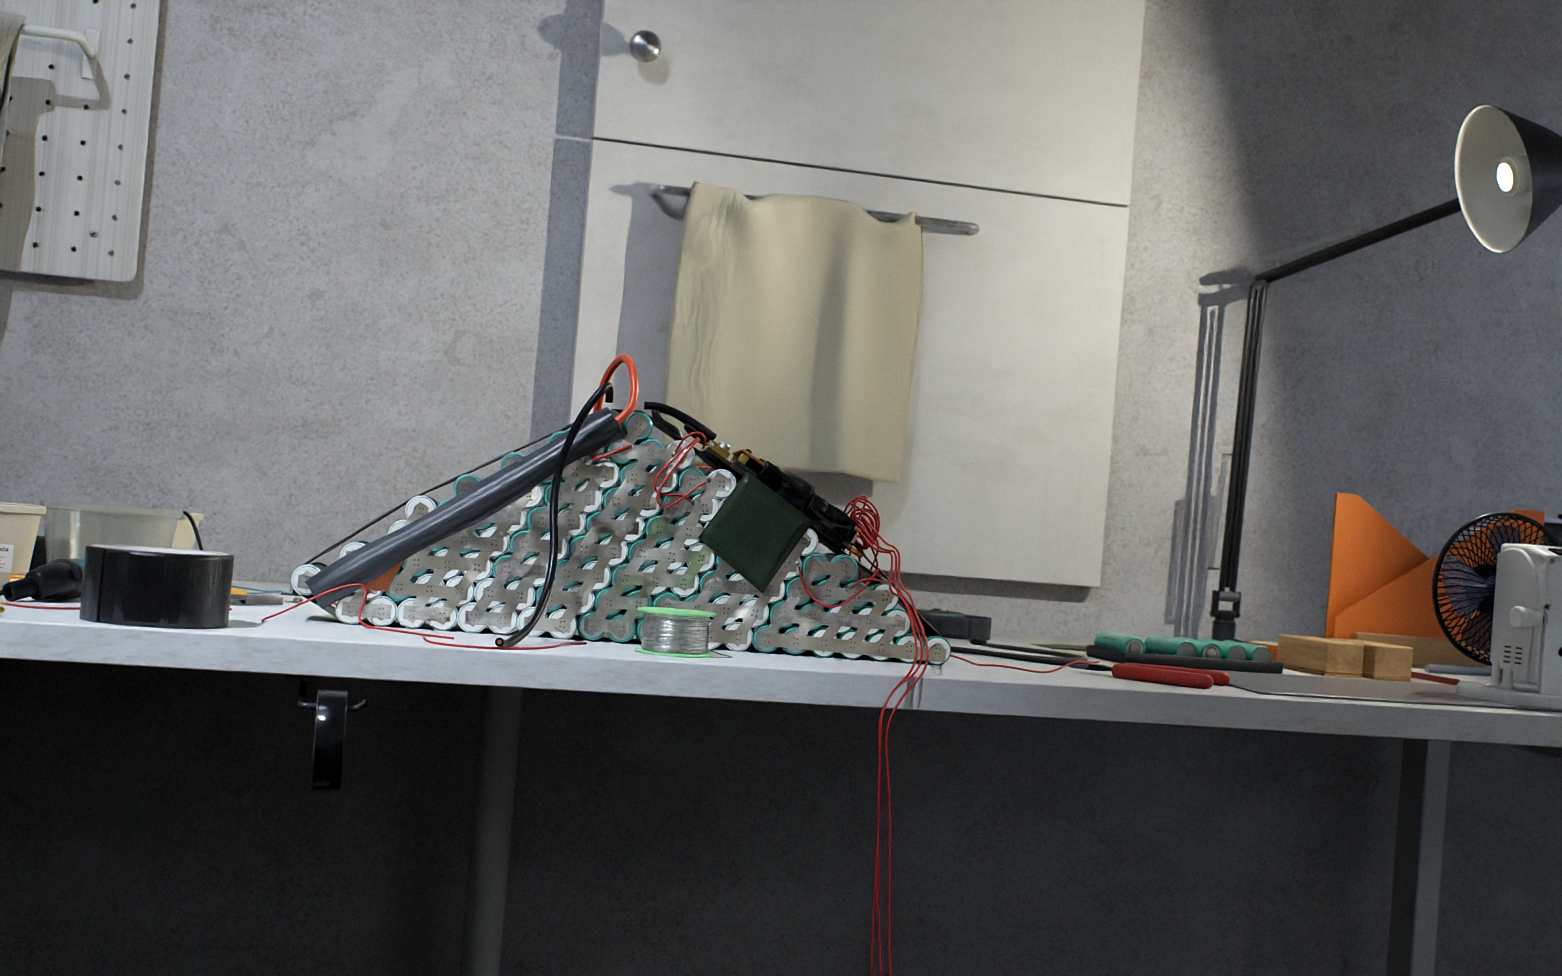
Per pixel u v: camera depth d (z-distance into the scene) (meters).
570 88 1.919
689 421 1.386
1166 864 2.079
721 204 1.899
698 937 1.952
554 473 1.344
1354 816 2.135
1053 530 2.023
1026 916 2.039
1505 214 1.702
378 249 1.873
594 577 1.364
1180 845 2.083
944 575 1.994
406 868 1.880
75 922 1.804
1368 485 2.139
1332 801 2.129
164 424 1.824
